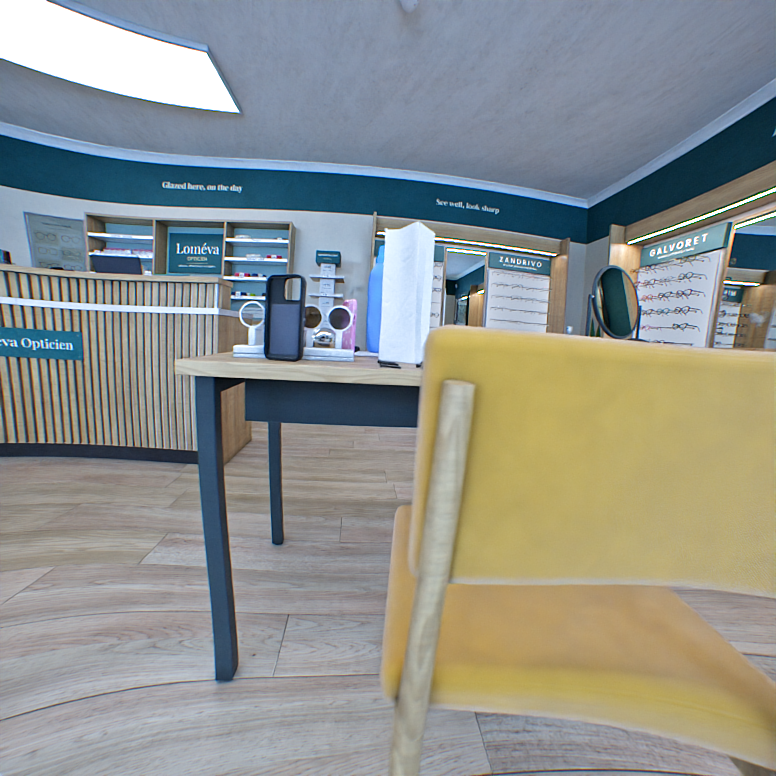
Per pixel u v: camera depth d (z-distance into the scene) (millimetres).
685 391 253
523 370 255
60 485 1556
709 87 2229
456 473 245
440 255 3921
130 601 924
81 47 2242
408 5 1721
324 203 3755
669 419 257
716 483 262
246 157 3487
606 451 261
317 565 1190
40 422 1796
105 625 848
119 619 866
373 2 1767
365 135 3041
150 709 674
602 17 1799
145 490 1587
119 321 1774
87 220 3267
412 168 3677
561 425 260
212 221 3409
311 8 1822
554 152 3055
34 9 2091
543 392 257
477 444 263
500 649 360
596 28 1850
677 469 262
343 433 2928
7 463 1771
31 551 1111
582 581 279
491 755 626
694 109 2397
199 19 1955
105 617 871
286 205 3710
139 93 2532
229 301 1988
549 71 2121
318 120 2817
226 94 2466
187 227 3599
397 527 638
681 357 252
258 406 832
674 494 265
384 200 3823
